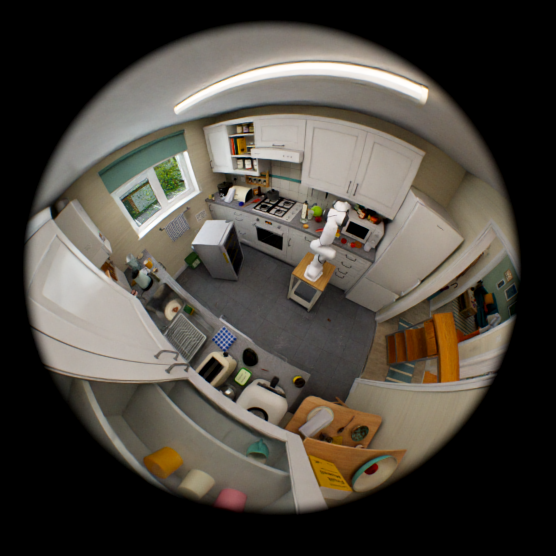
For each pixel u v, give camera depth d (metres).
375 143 0.725
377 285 1.480
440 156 0.467
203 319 1.057
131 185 1.075
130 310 0.469
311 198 1.856
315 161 1.174
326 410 0.636
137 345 0.319
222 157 1.643
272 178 1.915
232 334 0.991
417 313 1.764
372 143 0.738
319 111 0.887
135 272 1.054
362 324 1.812
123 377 0.149
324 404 0.676
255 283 2.275
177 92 0.224
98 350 0.136
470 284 0.843
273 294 2.161
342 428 0.527
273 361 0.882
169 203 1.753
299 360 1.603
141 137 0.755
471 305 1.132
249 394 0.535
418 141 0.545
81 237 0.495
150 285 1.214
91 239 0.602
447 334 0.686
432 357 0.691
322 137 0.938
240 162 1.673
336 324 1.852
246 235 2.399
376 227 1.287
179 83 0.158
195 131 1.295
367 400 0.886
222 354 0.787
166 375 0.305
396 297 1.398
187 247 2.336
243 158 1.784
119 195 0.987
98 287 0.311
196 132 1.318
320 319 1.912
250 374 0.783
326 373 1.472
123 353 0.217
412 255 0.945
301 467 0.127
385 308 1.680
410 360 1.014
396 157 0.694
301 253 1.991
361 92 0.261
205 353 0.900
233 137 1.403
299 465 0.136
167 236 1.866
